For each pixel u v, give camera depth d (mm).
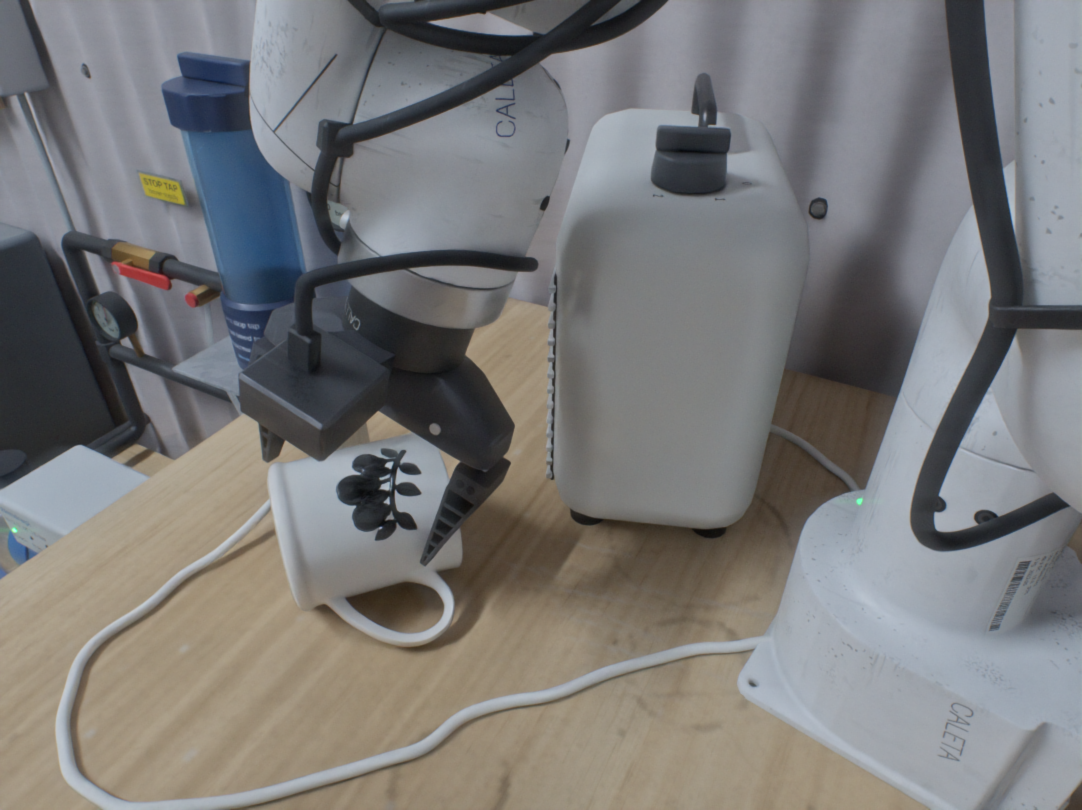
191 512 493
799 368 676
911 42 502
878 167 551
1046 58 133
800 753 360
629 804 340
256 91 266
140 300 1129
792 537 479
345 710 376
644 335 378
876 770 349
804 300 647
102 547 466
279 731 367
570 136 673
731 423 403
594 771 352
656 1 246
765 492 515
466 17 650
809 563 361
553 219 722
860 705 341
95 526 481
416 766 353
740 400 394
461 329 329
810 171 588
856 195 571
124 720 371
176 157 934
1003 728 297
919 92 519
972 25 133
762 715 377
